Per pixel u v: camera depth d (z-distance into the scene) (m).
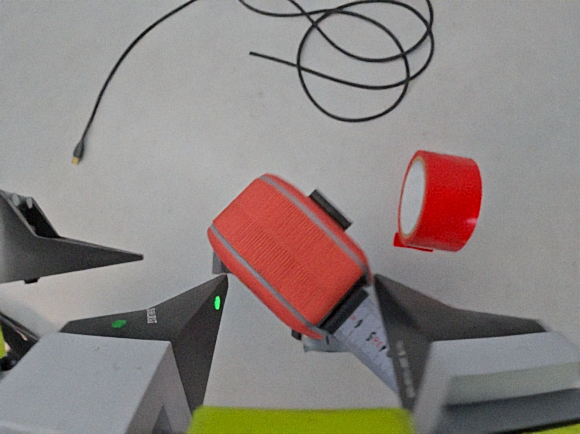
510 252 0.341
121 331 0.080
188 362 0.085
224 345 0.391
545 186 0.332
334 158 0.364
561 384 0.062
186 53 0.384
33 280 0.116
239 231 0.109
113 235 0.406
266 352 0.384
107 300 0.411
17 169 0.427
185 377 0.082
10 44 0.425
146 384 0.061
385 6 0.349
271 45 0.369
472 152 0.343
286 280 0.104
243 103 0.376
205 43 0.380
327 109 0.363
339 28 0.358
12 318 0.440
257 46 0.372
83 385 0.060
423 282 0.356
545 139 0.330
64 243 0.115
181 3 0.383
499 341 0.069
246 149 0.378
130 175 0.400
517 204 0.338
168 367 0.072
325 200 0.118
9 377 0.059
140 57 0.393
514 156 0.336
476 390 0.062
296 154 0.370
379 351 0.162
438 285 0.353
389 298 0.109
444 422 0.062
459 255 0.349
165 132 0.391
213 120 0.382
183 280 0.395
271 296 0.104
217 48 0.378
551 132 0.328
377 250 0.362
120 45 0.396
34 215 0.129
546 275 0.335
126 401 0.057
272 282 0.104
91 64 0.404
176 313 0.092
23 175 0.426
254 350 0.386
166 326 0.083
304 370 0.378
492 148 0.339
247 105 0.376
